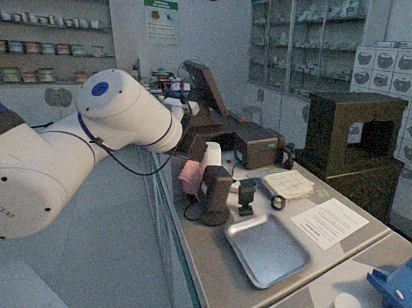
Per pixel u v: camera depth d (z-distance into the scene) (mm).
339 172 1170
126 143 467
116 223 1901
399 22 2240
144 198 2226
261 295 505
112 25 2816
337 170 1188
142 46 3297
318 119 1210
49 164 316
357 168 1228
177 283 949
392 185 1371
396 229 2061
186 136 591
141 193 2294
